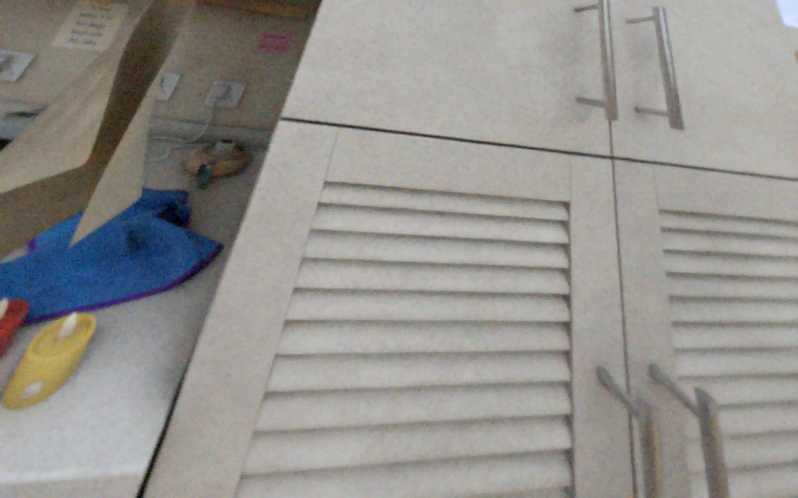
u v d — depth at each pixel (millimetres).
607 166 314
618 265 283
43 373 185
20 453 160
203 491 179
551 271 274
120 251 291
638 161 332
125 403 188
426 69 305
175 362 216
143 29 275
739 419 263
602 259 279
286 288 220
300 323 222
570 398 239
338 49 292
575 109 329
